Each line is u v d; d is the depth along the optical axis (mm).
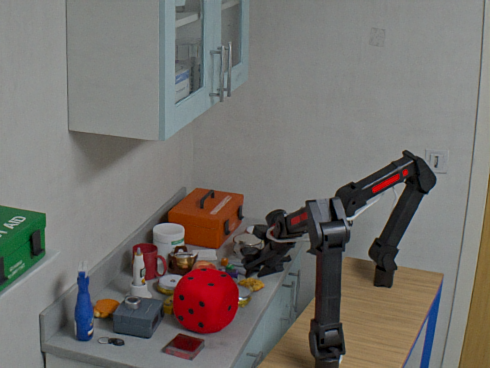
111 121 2013
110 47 1985
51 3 1962
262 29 2834
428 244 2640
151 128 1963
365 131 2704
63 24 2024
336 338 1709
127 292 2251
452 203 2583
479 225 2530
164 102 1939
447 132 2566
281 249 2011
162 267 2440
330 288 1712
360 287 2173
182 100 2067
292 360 1808
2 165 1791
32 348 1955
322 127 2777
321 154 2791
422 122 2604
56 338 2005
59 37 2009
